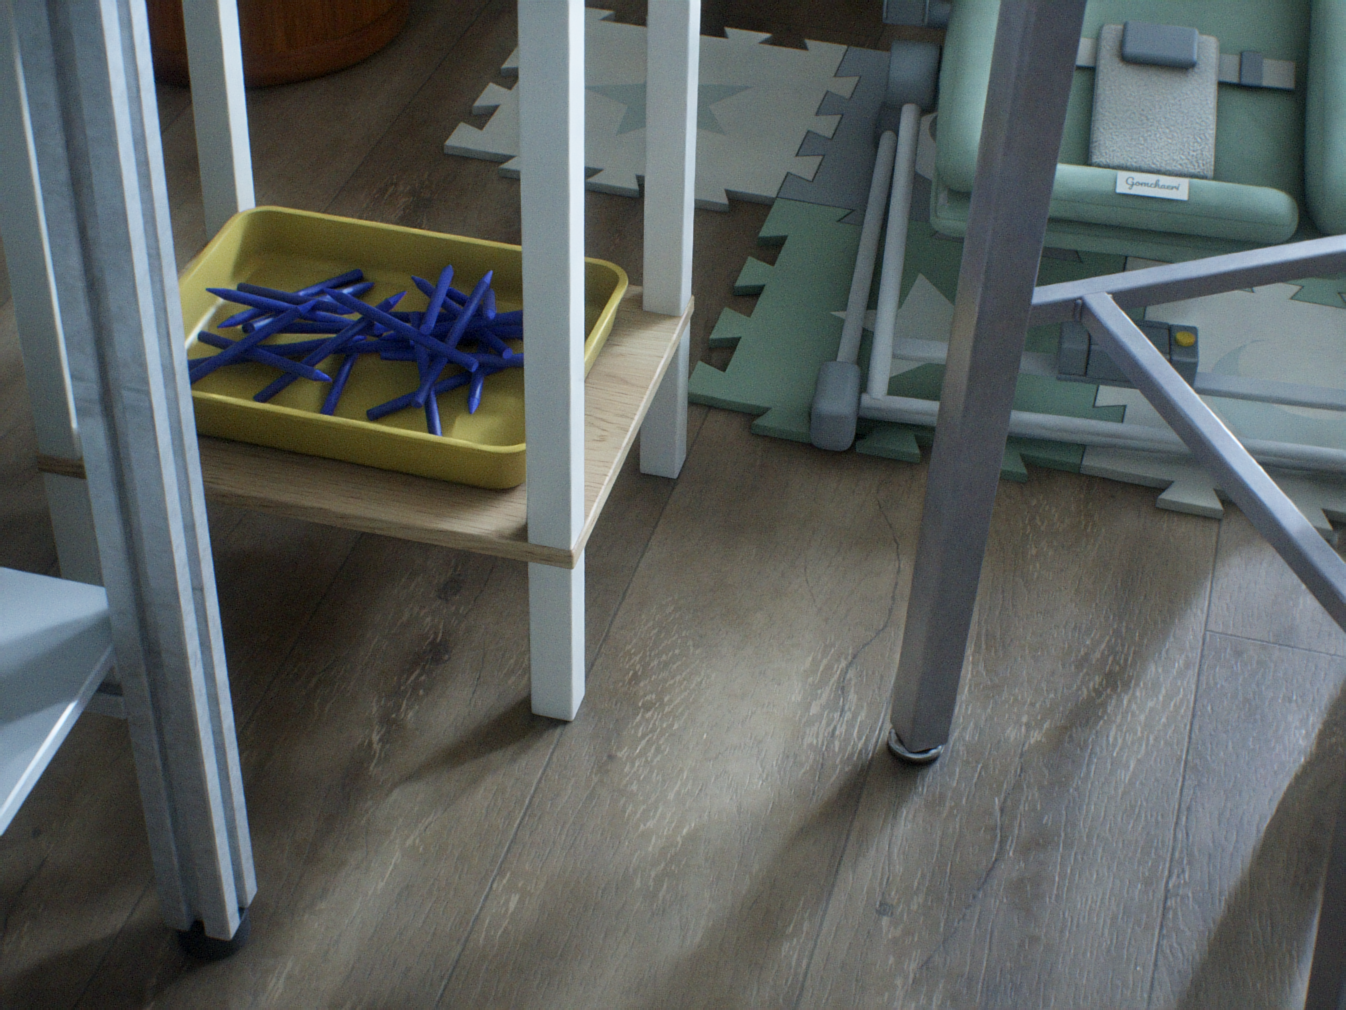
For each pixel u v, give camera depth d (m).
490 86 2.102
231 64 1.552
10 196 1.316
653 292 1.567
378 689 1.477
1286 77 1.681
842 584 1.573
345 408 1.472
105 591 1.136
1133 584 1.581
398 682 1.483
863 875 1.362
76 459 1.429
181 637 1.140
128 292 1.016
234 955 1.299
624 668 1.500
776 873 1.361
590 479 1.427
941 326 1.808
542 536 1.371
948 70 1.655
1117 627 1.545
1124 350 1.206
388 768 1.421
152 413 1.057
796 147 2.027
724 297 1.851
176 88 2.108
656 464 1.655
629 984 1.291
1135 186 1.604
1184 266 1.269
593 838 1.380
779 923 1.331
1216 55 1.684
